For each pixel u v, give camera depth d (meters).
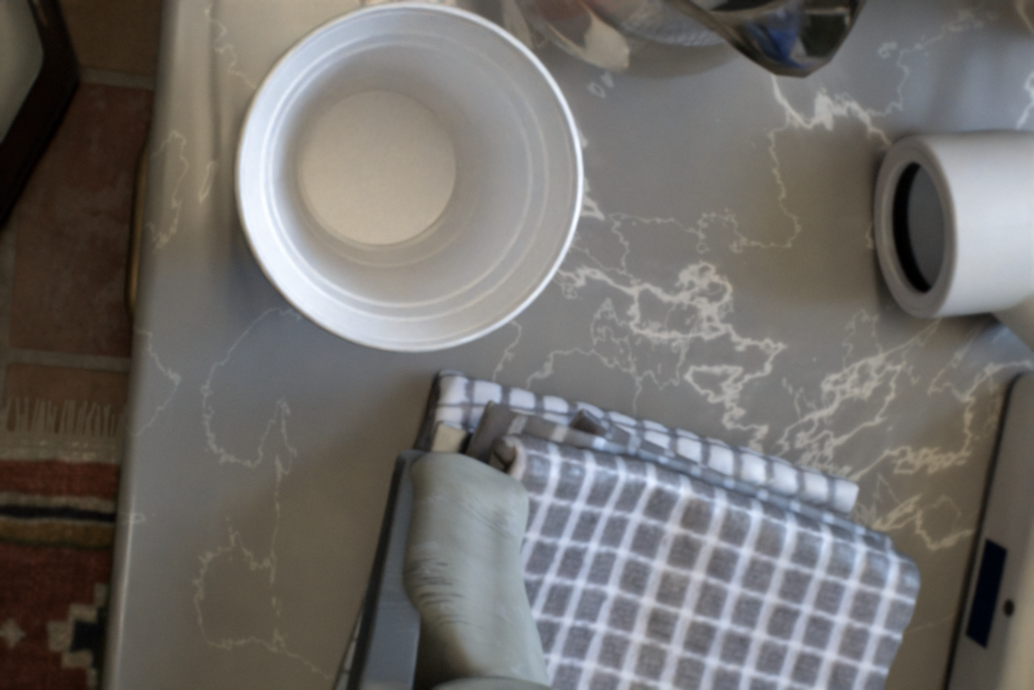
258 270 0.418
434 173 0.421
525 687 0.092
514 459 0.361
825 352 0.451
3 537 1.282
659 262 0.438
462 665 0.096
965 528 0.468
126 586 0.424
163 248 0.412
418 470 0.127
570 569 0.377
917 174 0.432
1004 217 0.395
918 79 0.444
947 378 0.460
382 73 0.385
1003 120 0.450
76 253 1.266
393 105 0.416
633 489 0.380
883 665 0.403
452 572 0.107
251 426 0.424
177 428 0.420
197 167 0.410
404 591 0.104
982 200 0.394
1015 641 0.437
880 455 0.460
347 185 0.417
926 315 0.417
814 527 0.398
